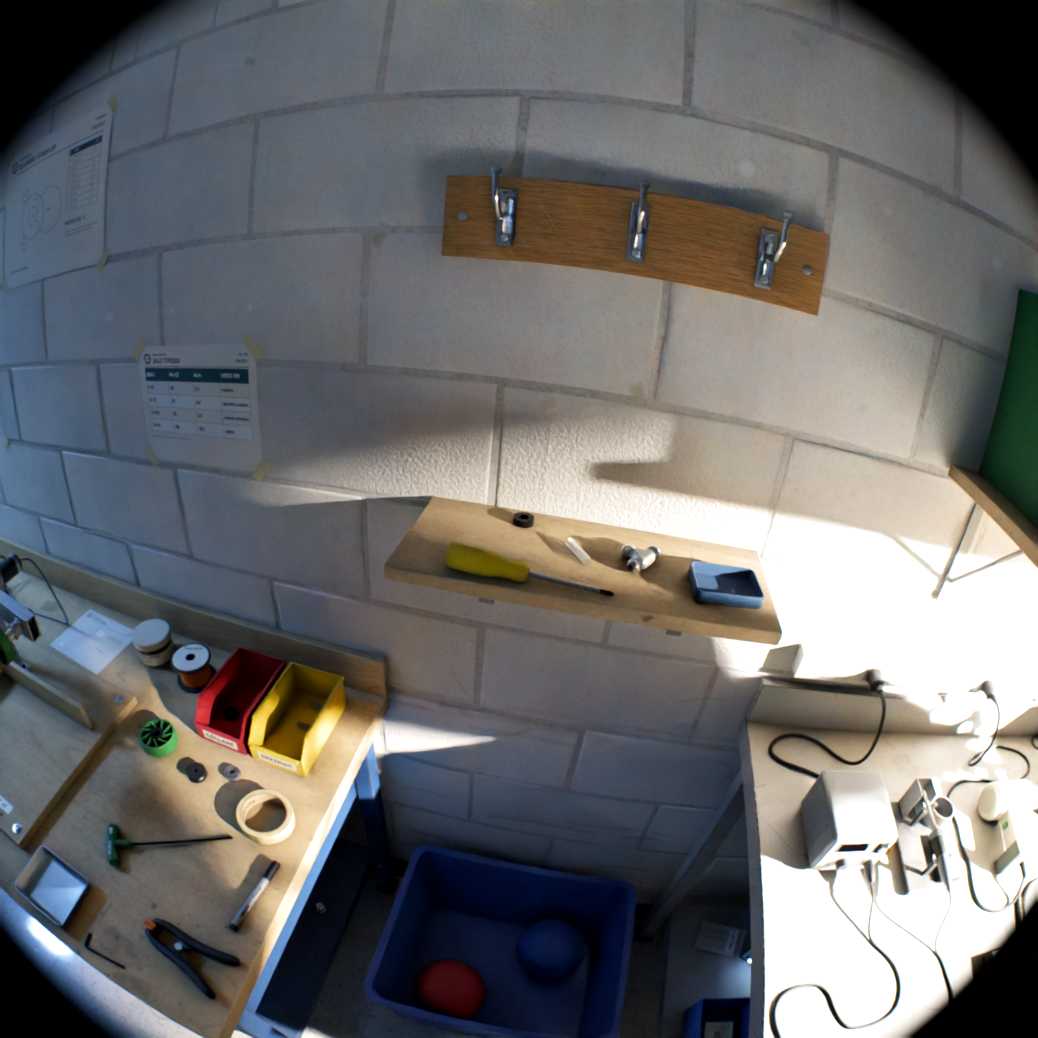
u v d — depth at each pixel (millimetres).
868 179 514
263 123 620
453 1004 995
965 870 573
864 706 856
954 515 690
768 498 754
